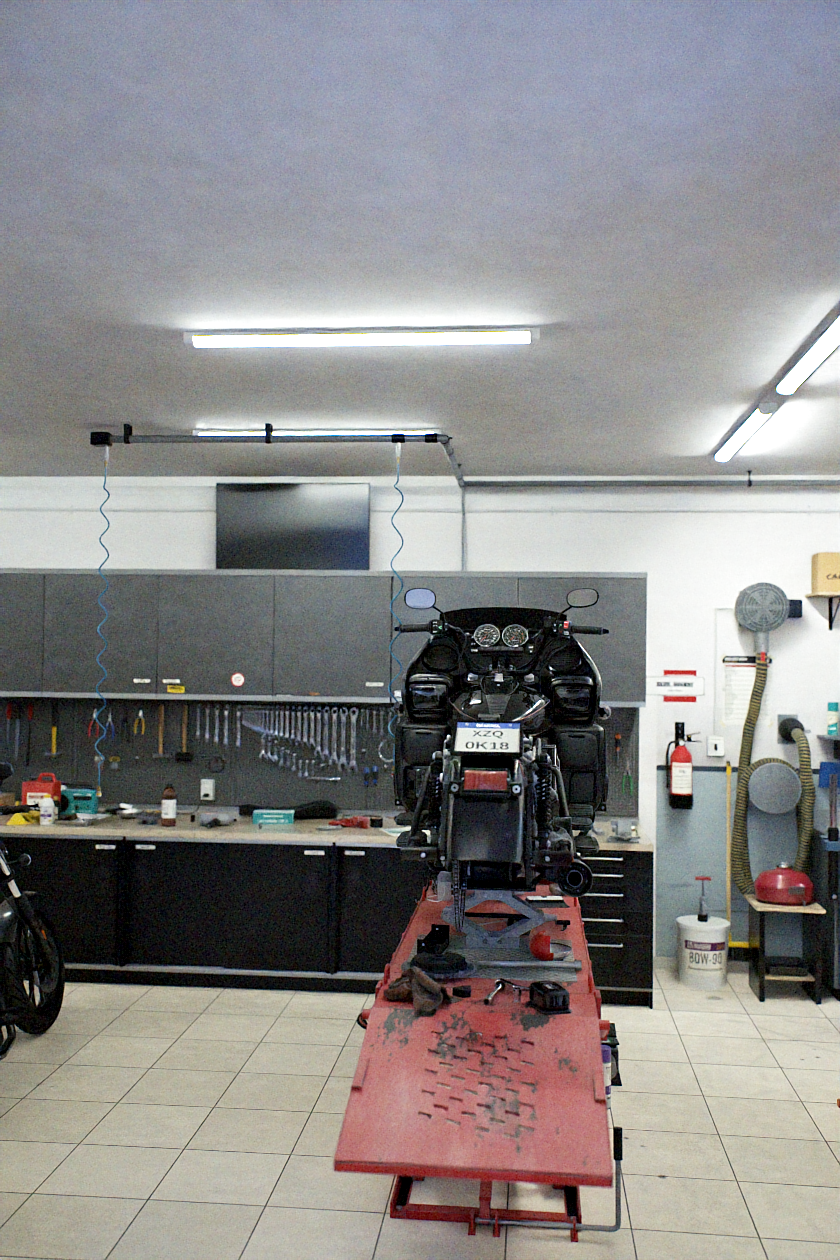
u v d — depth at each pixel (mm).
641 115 2436
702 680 7103
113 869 6569
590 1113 3109
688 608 7126
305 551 7174
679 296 3621
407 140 2564
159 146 2615
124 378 4785
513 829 3483
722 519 7122
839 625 7036
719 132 2510
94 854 6582
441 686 5061
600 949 6267
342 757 7253
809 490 7054
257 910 6482
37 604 7117
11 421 5705
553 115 2440
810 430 5654
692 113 2426
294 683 6947
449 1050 3395
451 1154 2955
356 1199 4009
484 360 4413
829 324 3891
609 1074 4848
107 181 2811
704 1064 5403
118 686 7052
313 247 3233
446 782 3540
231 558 7221
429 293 3620
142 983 6578
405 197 2876
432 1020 3549
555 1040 3439
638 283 3501
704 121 2460
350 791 7272
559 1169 2898
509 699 4685
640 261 3311
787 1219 3922
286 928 6463
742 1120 4753
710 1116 4788
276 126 2507
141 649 7045
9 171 2766
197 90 2356
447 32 2127
